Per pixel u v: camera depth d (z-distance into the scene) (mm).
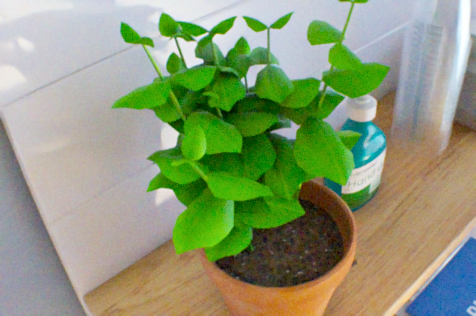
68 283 544
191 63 468
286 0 514
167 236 562
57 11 353
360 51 655
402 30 706
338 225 445
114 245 511
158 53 436
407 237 545
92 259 498
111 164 459
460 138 670
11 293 493
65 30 366
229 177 325
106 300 506
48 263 510
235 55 379
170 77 335
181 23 347
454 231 546
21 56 351
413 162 638
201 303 498
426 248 531
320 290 382
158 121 474
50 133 399
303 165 366
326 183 563
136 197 501
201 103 375
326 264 412
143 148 477
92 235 483
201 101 357
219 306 494
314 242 431
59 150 413
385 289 496
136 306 499
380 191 602
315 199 466
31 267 497
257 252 428
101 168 453
